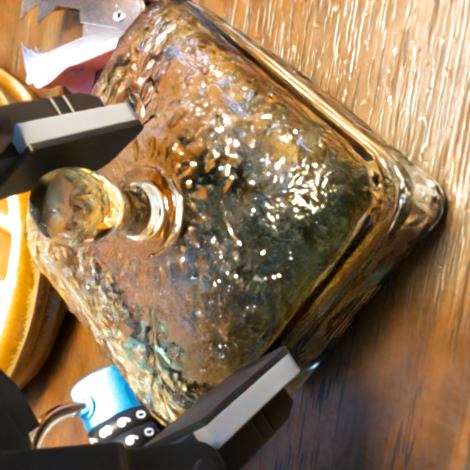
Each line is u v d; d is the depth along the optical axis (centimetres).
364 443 22.5
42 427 23.8
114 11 26.9
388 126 22.2
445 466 21.0
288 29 24.4
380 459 22.1
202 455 12.9
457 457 20.8
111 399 26.0
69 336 30.3
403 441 21.7
